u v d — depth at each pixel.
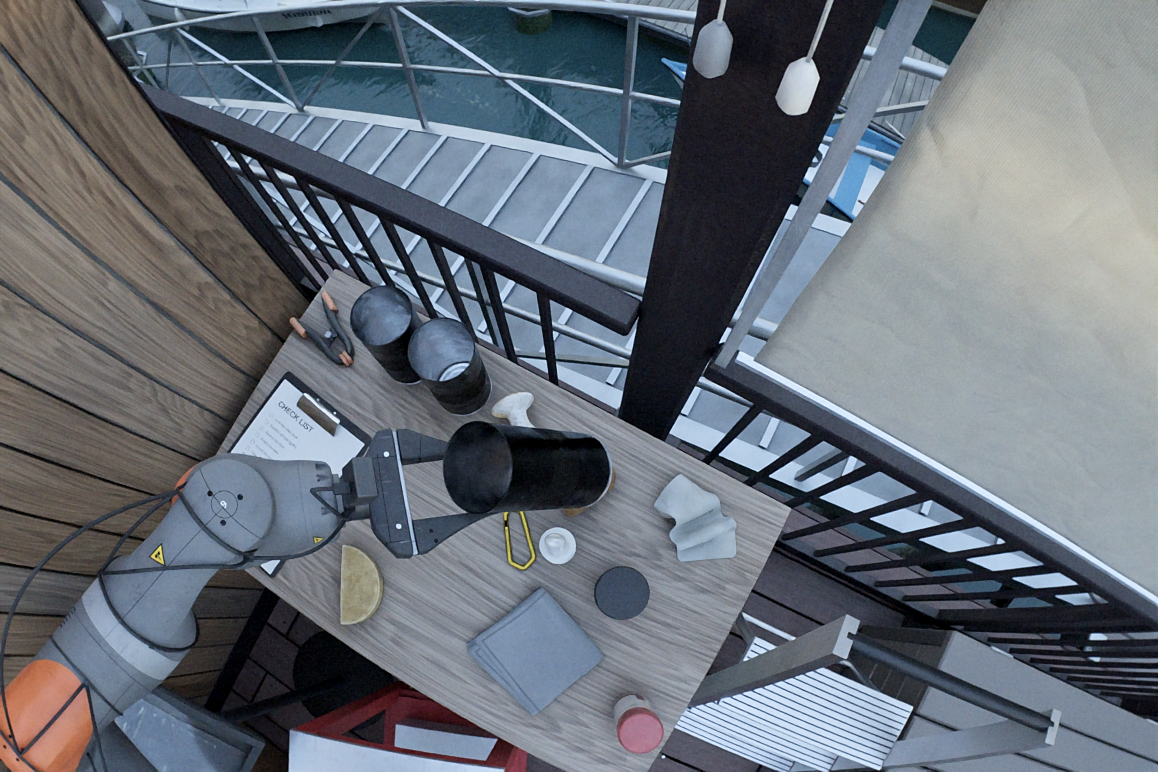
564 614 1.029
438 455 0.772
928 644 1.315
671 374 1.069
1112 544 0.670
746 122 0.483
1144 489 0.541
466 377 0.990
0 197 0.515
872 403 0.761
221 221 0.935
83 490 0.858
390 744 1.482
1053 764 1.093
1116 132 0.276
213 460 0.637
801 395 0.859
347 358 1.157
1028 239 0.404
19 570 0.743
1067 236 0.374
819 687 1.120
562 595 1.055
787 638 1.470
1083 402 0.509
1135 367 0.421
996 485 0.764
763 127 0.478
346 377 1.171
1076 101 0.281
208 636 1.462
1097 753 1.081
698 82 0.470
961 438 0.705
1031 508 0.753
